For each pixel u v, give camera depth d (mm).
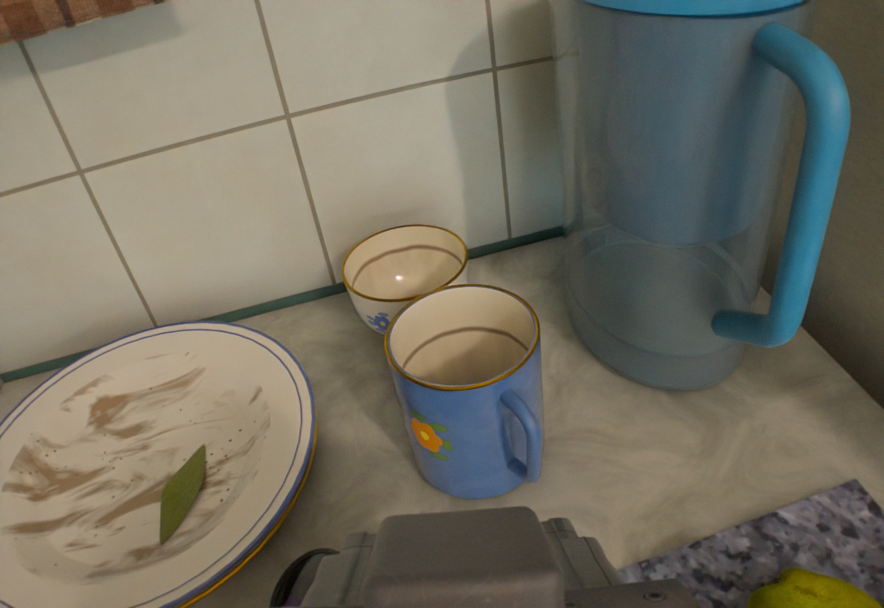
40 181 433
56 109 408
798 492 348
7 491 387
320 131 467
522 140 512
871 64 360
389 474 398
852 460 357
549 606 99
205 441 419
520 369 323
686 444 385
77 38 387
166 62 411
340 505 385
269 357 448
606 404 418
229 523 349
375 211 517
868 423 375
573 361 451
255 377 438
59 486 403
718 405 404
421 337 385
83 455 422
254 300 537
